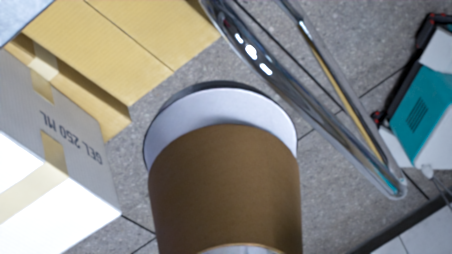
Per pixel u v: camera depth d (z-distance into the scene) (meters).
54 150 1.066
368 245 2.589
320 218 2.436
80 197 1.098
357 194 2.385
